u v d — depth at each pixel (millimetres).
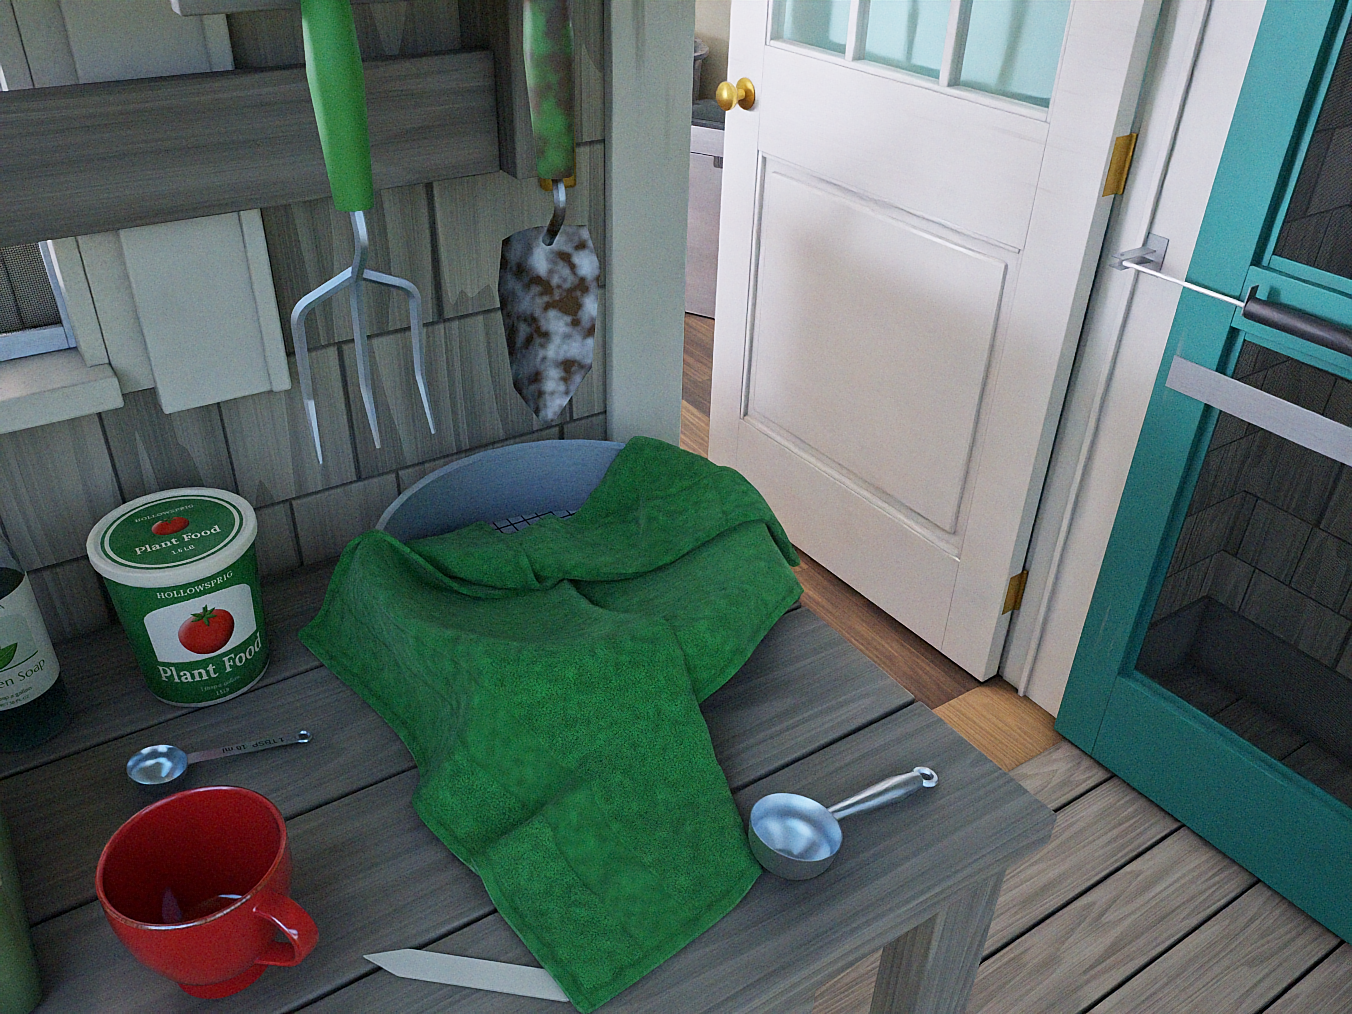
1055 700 2116
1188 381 1644
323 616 923
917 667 2248
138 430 875
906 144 1941
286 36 800
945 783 805
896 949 863
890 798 768
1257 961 1700
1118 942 1721
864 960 1683
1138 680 1912
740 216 2376
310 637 914
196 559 783
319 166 793
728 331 2537
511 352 733
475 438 1057
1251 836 1800
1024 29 1812
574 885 715
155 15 730
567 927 689
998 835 766
